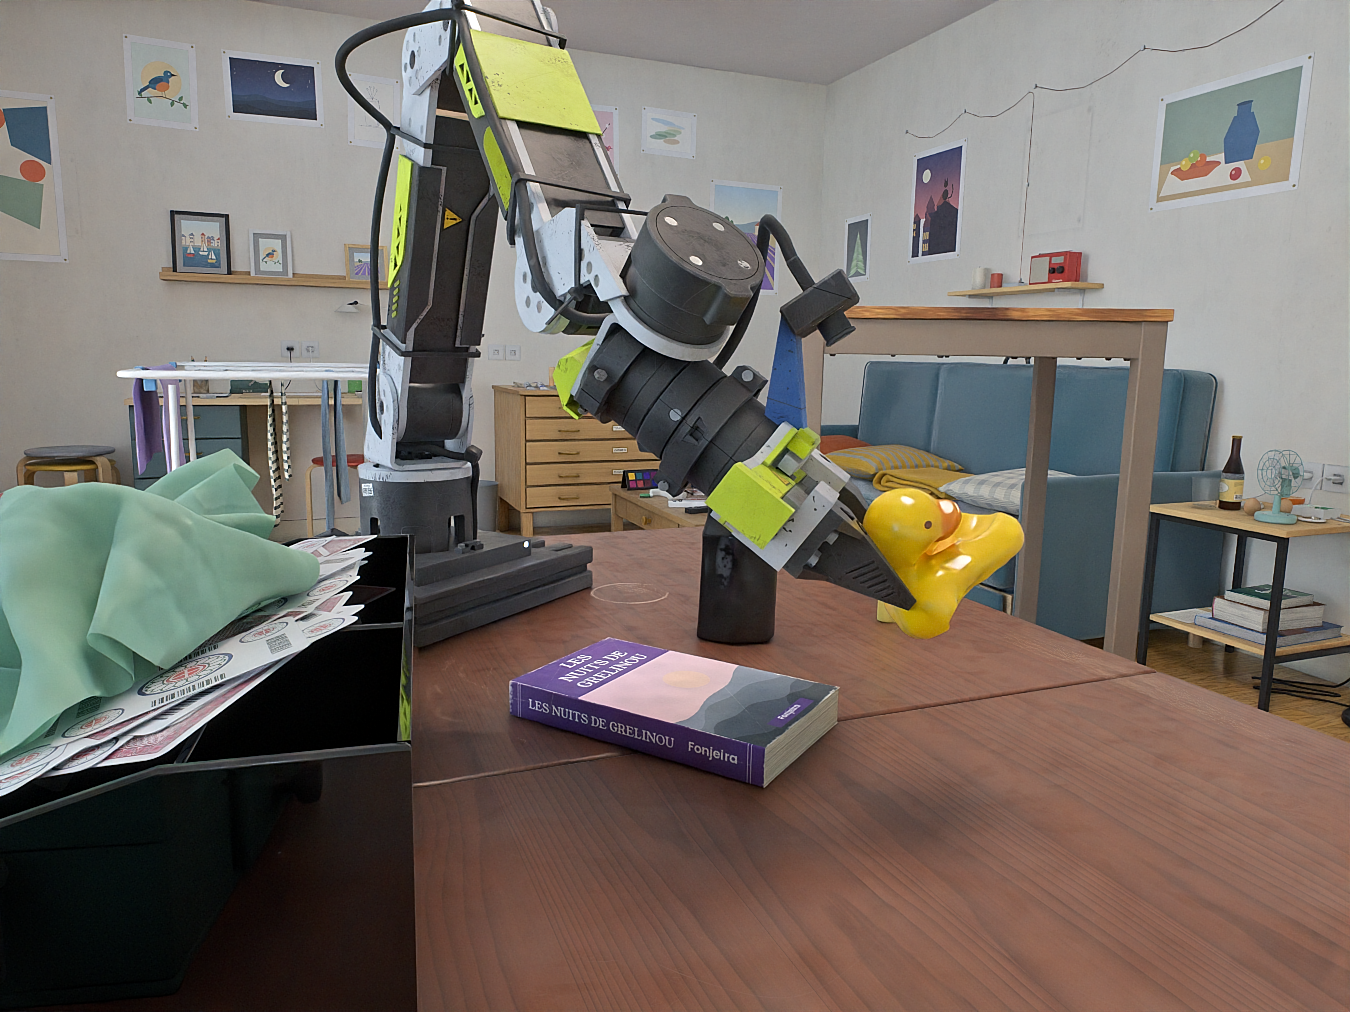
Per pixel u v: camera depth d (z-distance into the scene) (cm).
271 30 422.3
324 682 35.6
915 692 63.0
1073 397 341.6
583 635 74.3
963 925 37.4
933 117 444.4
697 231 43.3
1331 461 279.9
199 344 429.9
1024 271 393.1
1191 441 305.6
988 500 309.0
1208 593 308.9
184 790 23.7
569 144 54.8
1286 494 258.6
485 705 59.4
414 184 65.0
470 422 76.2
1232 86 304.1
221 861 24.2
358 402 403.3
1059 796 48.5
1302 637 263.8
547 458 434.6
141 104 407.6
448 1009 32.2
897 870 41.2
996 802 47.7
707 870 41.0
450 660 67.8
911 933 36.8
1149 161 334.3
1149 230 335.4
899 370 441.1
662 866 41.2
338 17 431.7
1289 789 49.9
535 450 431.8
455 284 70.3
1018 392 367.7
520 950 35.3
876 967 34.7
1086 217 361.5
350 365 277.9
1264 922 38.0
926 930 37.0
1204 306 316.4
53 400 411.7
